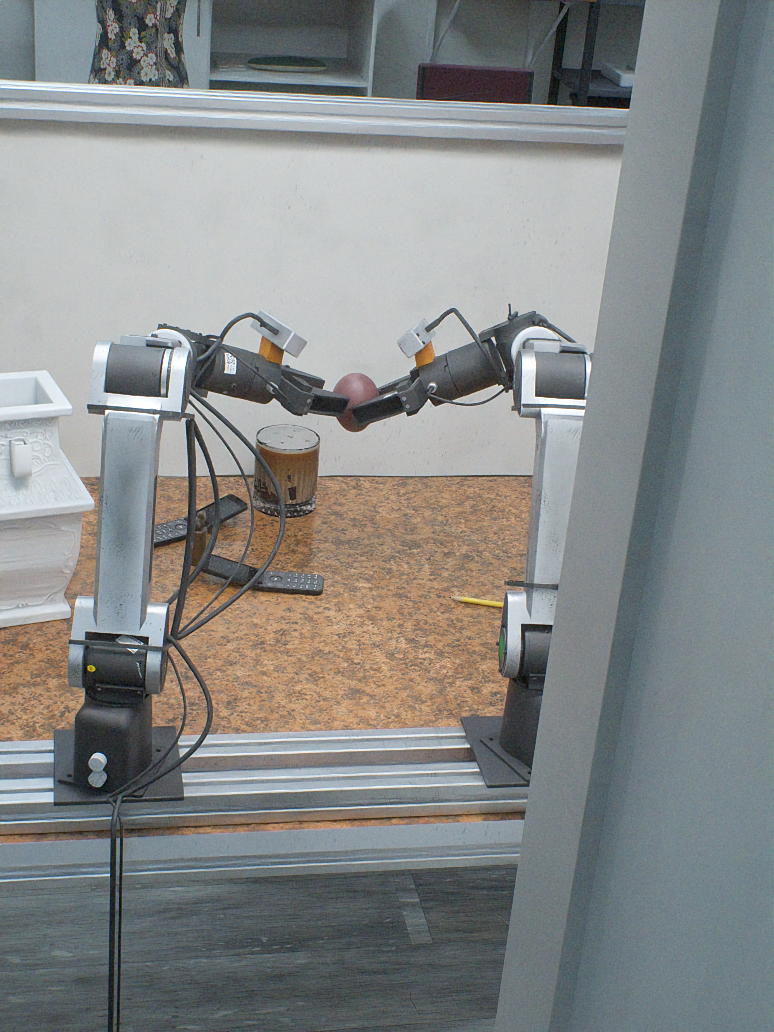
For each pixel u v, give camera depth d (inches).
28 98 82.86
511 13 285.82
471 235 92.34
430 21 282.52
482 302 94.31
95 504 91.32
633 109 36.39
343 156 88.96
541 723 43.56
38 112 83.25
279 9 277.71
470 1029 99.97
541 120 88.20
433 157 89.79
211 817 65.66
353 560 87.81
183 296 90.70
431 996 102.26
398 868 68.47
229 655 77.89
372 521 92.32
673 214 34.12
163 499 92.62
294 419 95.24
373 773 67.37
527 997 45.12
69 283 89.19
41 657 76.34
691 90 33.14
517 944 46.03
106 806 64.50
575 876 41.04
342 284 92.23
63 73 254.44
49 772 66.50
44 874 65.60
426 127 87.22
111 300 90.17
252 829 65.90
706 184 33.36
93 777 63.72
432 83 215.10
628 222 36.74
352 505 93.99
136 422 61.44
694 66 32.98
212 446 95.24
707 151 33.05
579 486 40.26
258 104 85.07
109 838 64.68
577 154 91.36
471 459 98.77
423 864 68.62
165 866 66.63
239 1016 99.33
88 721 63.13
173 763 63.37
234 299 91.54
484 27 286.01
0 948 102.98
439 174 90.29
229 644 78.81
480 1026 100.27
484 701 76.08
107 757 63.61
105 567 62.56
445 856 68.77
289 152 88.31
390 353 94.59
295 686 75.88
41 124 85.20
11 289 88.78
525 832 45.14
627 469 36.92
